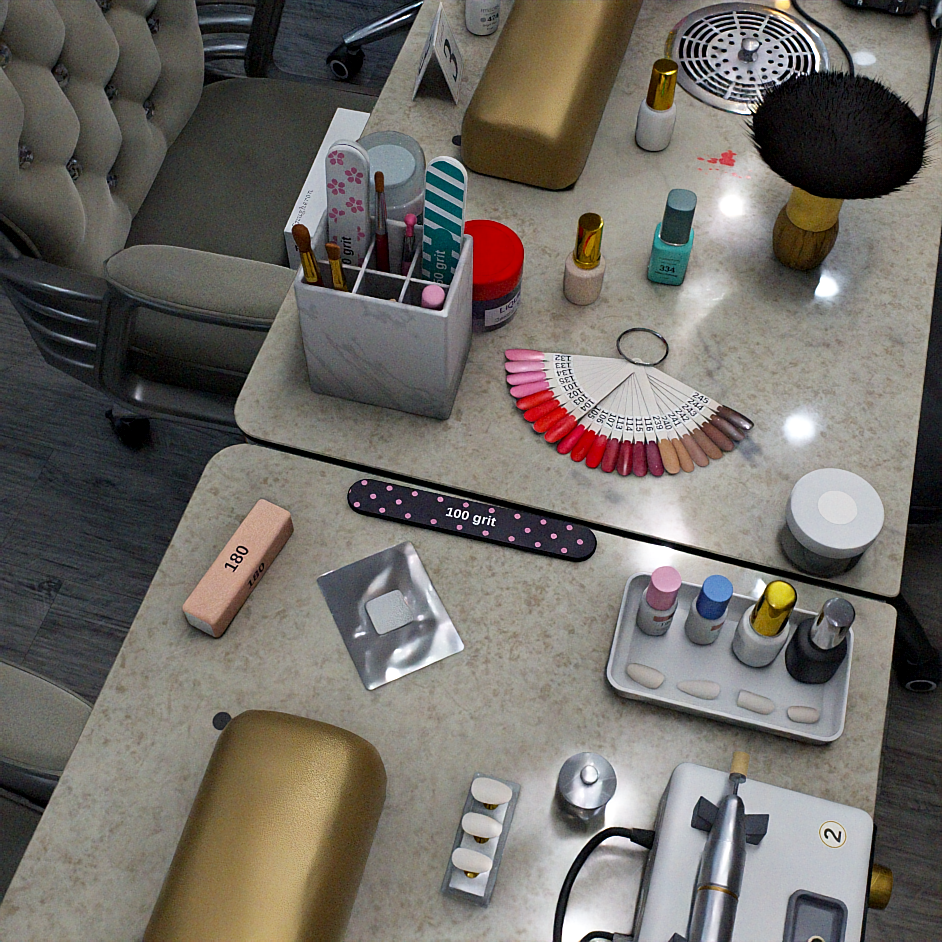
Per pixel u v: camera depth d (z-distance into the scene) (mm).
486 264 916
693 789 702
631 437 905
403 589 841
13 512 1762
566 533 860
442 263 859
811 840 688
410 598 837
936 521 1315
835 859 682
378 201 831
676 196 925
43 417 1847
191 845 693
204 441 1829
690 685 802
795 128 874
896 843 1535
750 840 680
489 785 735
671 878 676
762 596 757
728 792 701
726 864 652
